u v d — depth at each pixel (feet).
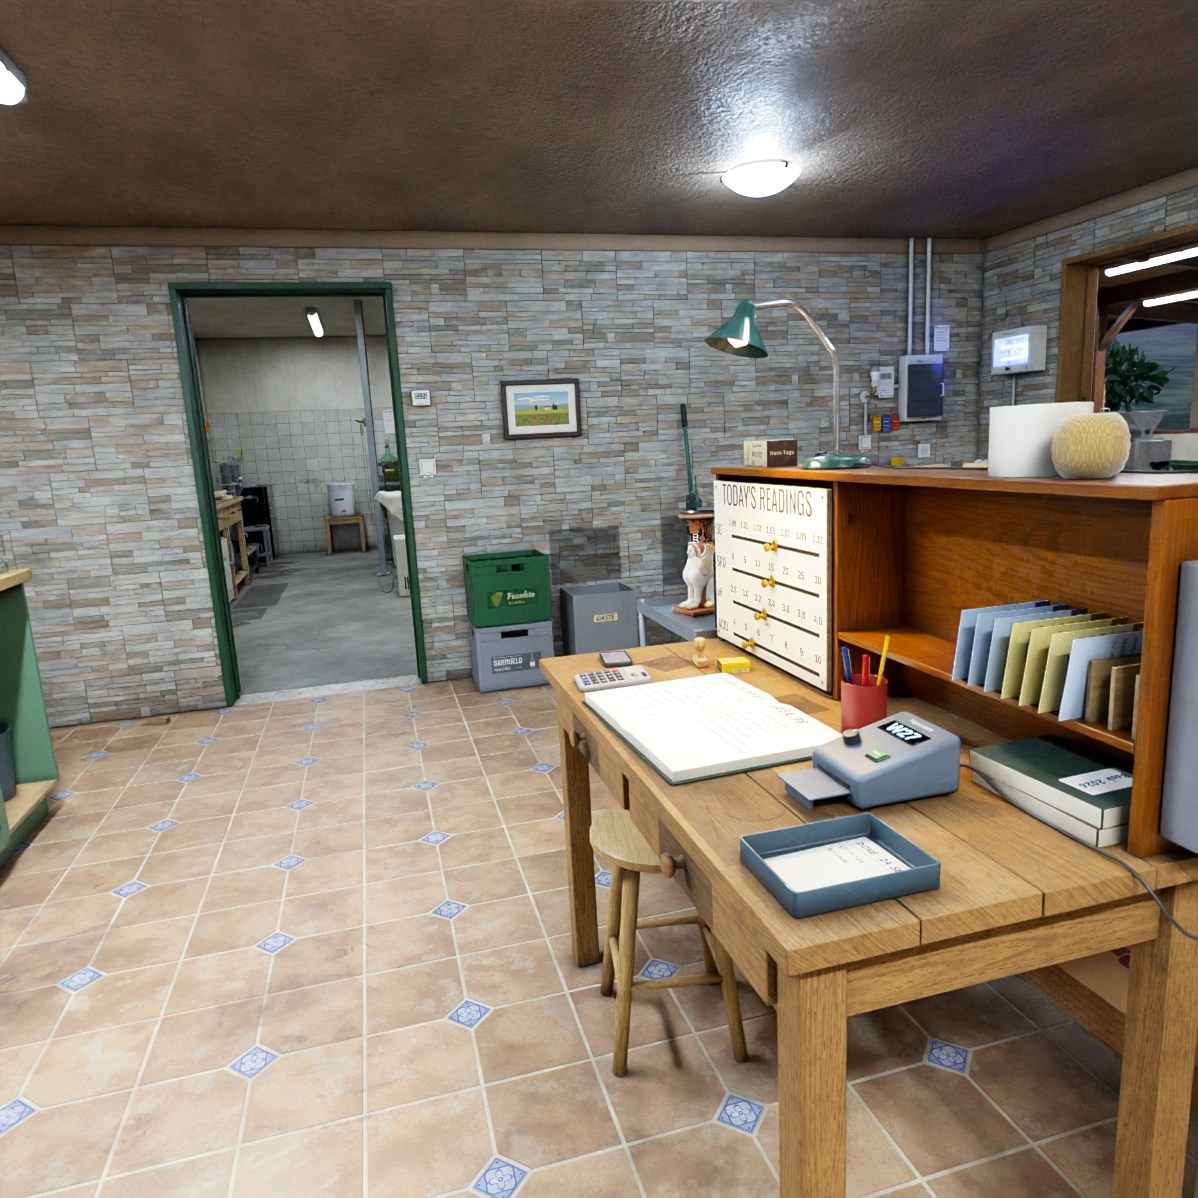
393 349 13.770
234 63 7.508
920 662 4.223
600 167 10.879
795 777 3.748
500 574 13.801
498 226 13.548
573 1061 5.603
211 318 28.828
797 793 3.667
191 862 8.655
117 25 6.758
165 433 13.114
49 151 9.369
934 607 4.756
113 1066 5.775
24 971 6.921
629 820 5.730
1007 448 3.546
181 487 13.295
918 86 8.793
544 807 9.537
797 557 5.237
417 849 8.687
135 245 12.589
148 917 7.648
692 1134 4.969
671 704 4.902
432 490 14.357
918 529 4.826
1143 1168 3.472
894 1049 5.564
